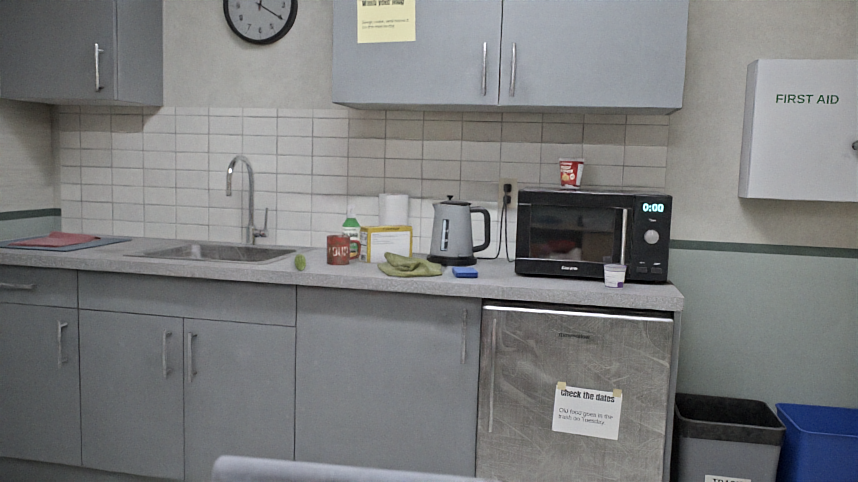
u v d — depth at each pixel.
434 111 2.710
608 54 2.254
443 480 1.032
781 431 2.248
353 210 2.815
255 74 2.852
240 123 2.876
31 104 2.948
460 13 2.336
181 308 2.372
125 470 2.479
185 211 2.964
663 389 2.038
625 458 2.080
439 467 2.242
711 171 2.538
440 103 2.379
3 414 2.561
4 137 2.818
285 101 2.837
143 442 2.453
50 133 3.064
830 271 2.491
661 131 2.551
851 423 2.468
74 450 2.514
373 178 2.785
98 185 3.036
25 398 2.535
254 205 2.899
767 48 2.461
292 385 2.317
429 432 2.237
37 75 2.678
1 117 2.798
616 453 2.084
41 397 2.520
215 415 2.385
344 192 2.815
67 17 2.629
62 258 2.400
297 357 2.304
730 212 2.539
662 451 2.058
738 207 2.532
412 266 2.238
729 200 2.536
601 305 2.051
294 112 2.825
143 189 2.994
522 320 2.102
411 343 2.220
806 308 2.519
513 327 2.109
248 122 2.868
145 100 2.808
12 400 2.547
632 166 2.583
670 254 2.595
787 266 2.518
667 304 2.013
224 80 2.881
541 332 2.094
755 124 2.354
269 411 2.343
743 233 2.537
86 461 2.508
